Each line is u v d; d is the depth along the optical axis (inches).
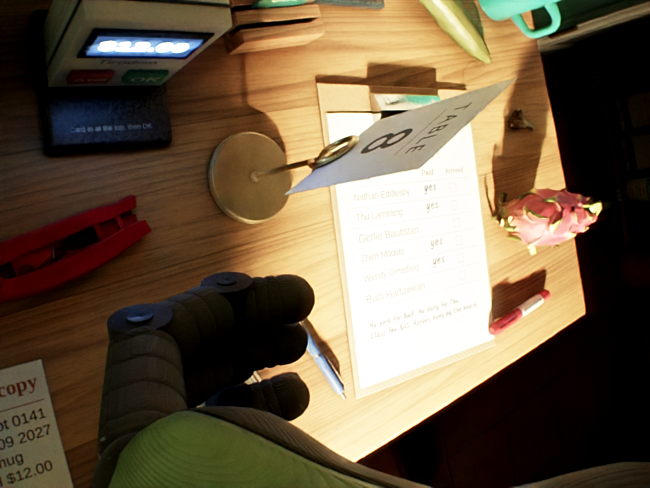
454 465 68.31
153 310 5.09
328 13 21.95
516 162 28.68
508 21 28.87
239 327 5.70
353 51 22.61
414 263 23.87
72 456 15.91
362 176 12.02
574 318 31.49
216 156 18.58
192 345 5.14
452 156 25.50
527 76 29.62
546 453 80.00
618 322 90.41
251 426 3.06
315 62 21.50
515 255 28.35
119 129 16.56
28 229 15.49
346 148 14.67
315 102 21.44
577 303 31.72
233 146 18.93
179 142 18.23
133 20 11.58
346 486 2.72
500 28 28.42
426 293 24.23
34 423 15.29
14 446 14.93
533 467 78.05
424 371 24.11
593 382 88.11
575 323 85.14
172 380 4.16
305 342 6.35
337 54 22.13
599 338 89.45
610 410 91.41
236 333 5.71
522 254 28.70
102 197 16.75
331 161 14.70
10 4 15.25
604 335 90.45
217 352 5.91
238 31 19.02
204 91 18.79
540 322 29.49
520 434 76.30
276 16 18.98
